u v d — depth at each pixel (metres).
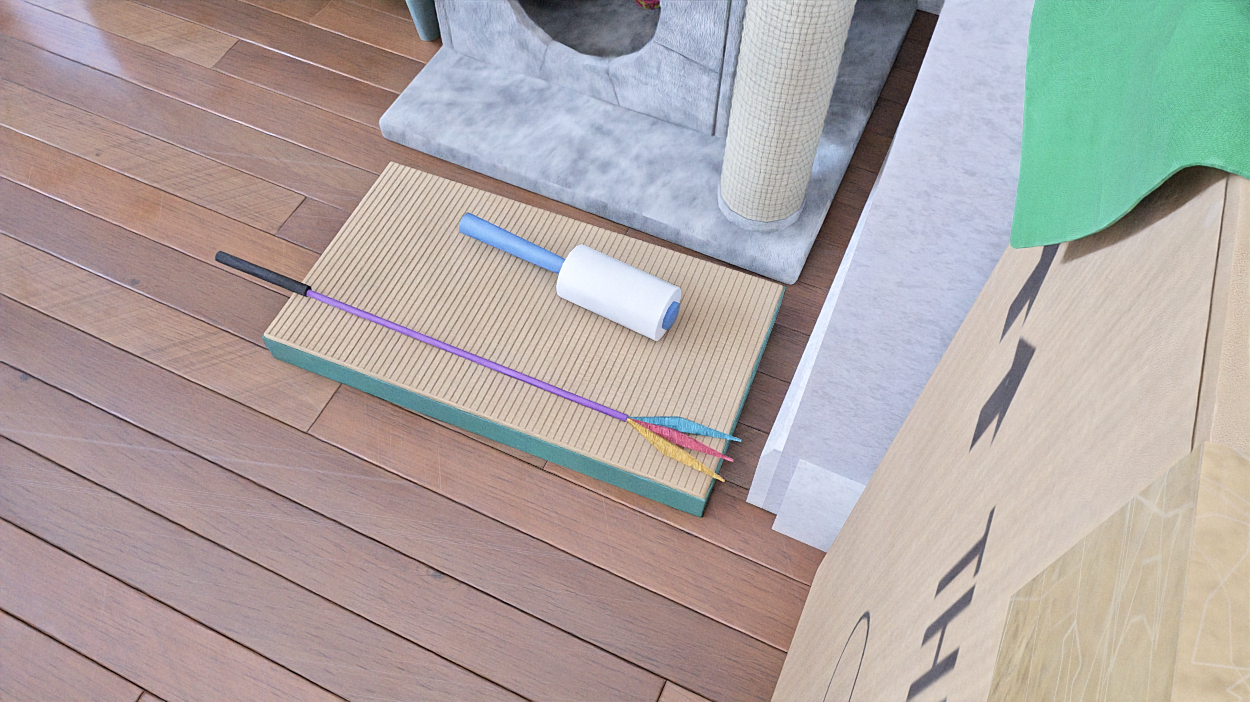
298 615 0.712
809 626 0.600
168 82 1.038
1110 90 0.209
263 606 0.715
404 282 0.837
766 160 0.807
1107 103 0.210
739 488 0.773
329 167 0.969
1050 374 0.219
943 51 0.357
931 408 0.416
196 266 0.896
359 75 1.047
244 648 0.698
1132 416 0.152
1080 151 0.222
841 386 0.570
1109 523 0.143
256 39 1.079
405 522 0.754
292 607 0.715
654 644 0.702
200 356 0.840
